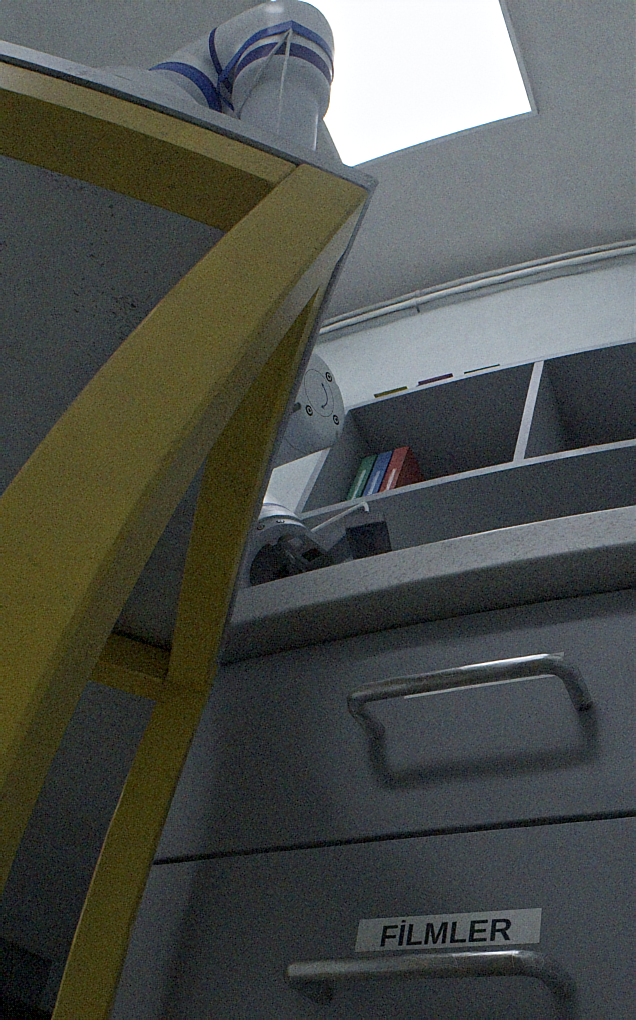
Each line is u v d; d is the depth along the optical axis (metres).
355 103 1.573
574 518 0.463
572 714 0.429
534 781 0.414
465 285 2.020
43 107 0.163
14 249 0.224
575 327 1.806
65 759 0.637
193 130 0.194
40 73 0.166
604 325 1.780
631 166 1.809
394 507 1.156
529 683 0.447
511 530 0.471
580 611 0.466
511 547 0.463
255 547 0.702
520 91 1.580
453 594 0.477
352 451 1.339
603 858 0.384
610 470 1.100
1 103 0.158
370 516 0.749
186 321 0.162
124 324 0.265
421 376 1.852
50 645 0.120
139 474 0.141
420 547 0.484
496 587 0.472
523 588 0.473
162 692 0.444
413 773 0.435
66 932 1.048
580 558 0.451
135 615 0.429
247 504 0.333
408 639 0.488
